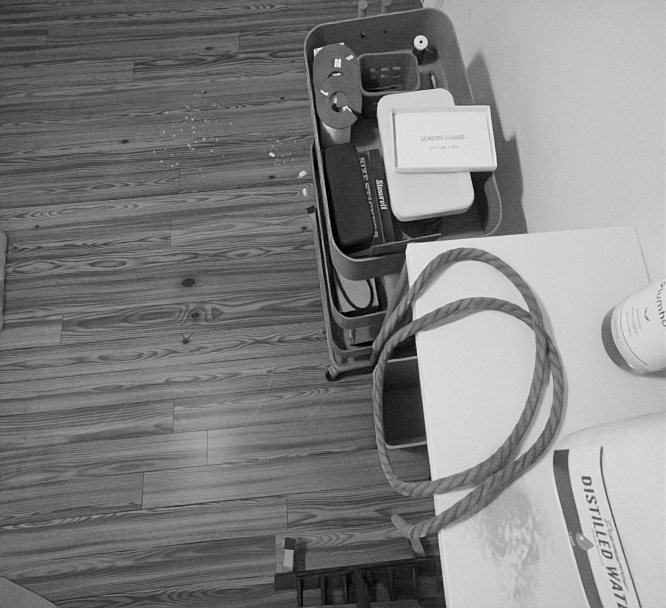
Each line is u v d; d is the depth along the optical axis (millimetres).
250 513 1275
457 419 456
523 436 452
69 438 1328
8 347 1404
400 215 687
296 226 1532
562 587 414
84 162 1597
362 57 787
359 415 1355
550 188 704
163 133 1635
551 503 434
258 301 1455
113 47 1746
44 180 1575
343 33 823
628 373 471
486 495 419
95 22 1781
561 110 660
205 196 1562
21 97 1674
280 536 1259
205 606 1208
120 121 1648
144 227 1526
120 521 1265
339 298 972
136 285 1467
